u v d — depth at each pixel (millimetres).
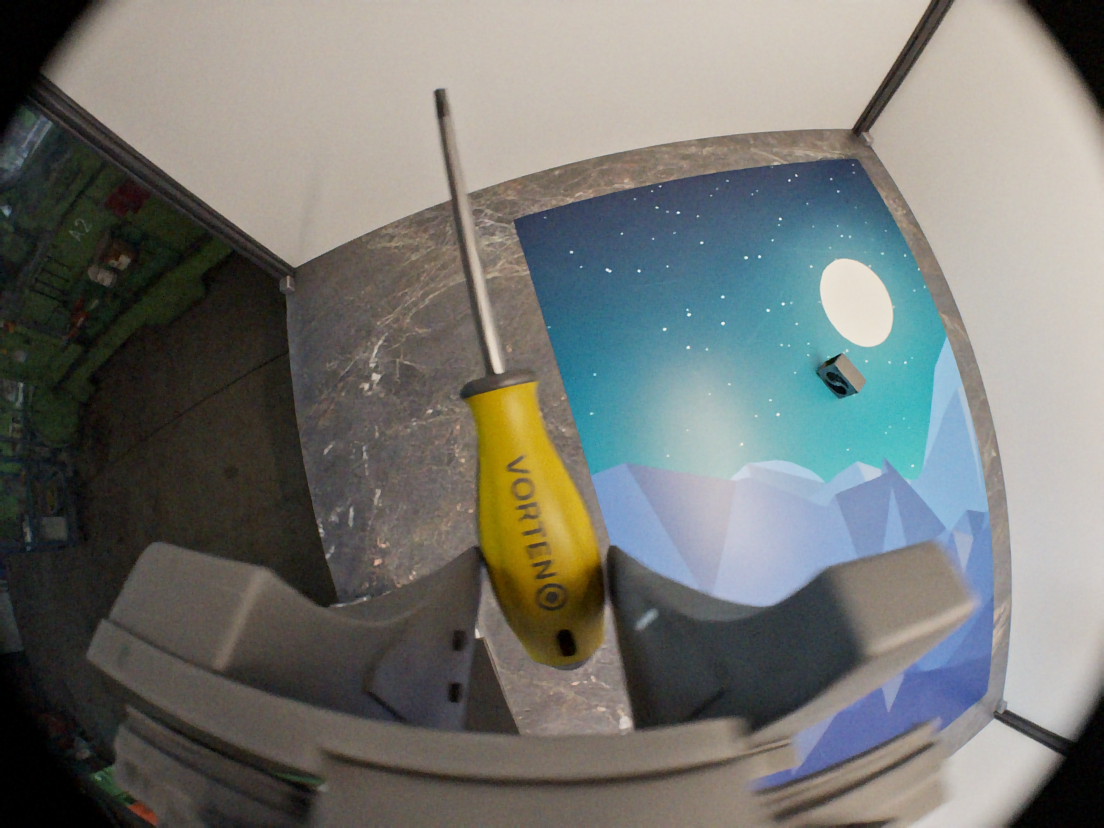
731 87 402
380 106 326
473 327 482
